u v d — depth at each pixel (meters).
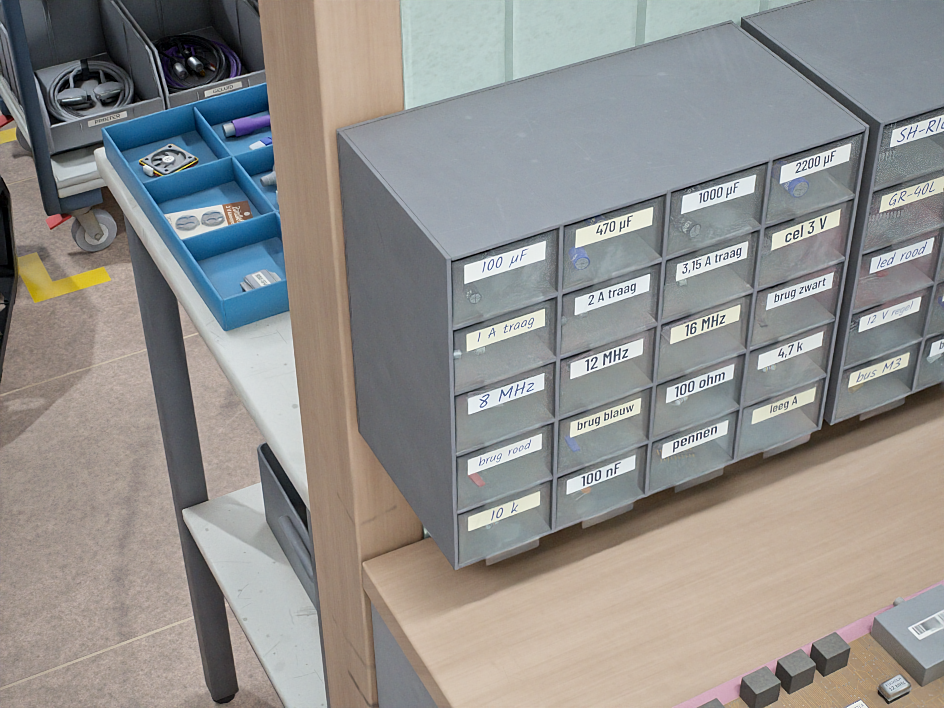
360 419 1.176
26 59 2.751
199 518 2.014
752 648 1.203
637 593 1.244
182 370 1.906
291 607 1.905
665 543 1.282
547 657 1.199
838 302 1.112
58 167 2.973
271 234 1.632
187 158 1.725
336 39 0.998
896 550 1.274
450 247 0.936
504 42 1.060
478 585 1.252
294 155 1.105
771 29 1.119
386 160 1.003
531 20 1.059
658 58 1.091
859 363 1.162
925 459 1.349
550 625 1.222
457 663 1.196
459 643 1.210
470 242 0.939
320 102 1.022
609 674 1.186
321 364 1.200
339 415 1.199
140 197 1.666
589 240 0.972
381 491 1.243
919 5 1.142
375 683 1.372
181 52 3.210
